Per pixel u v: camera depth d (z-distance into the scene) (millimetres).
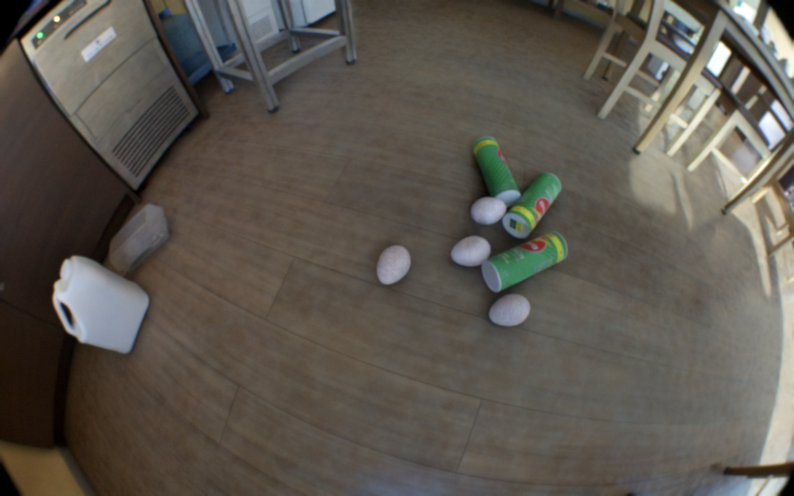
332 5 1152
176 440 375
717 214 611
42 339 266
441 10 1280
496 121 734
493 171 570
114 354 442
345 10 679
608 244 556
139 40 360
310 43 1051
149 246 580
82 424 322
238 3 408
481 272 534
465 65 894
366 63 904
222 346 474
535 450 383
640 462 328
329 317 502
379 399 439
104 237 550
